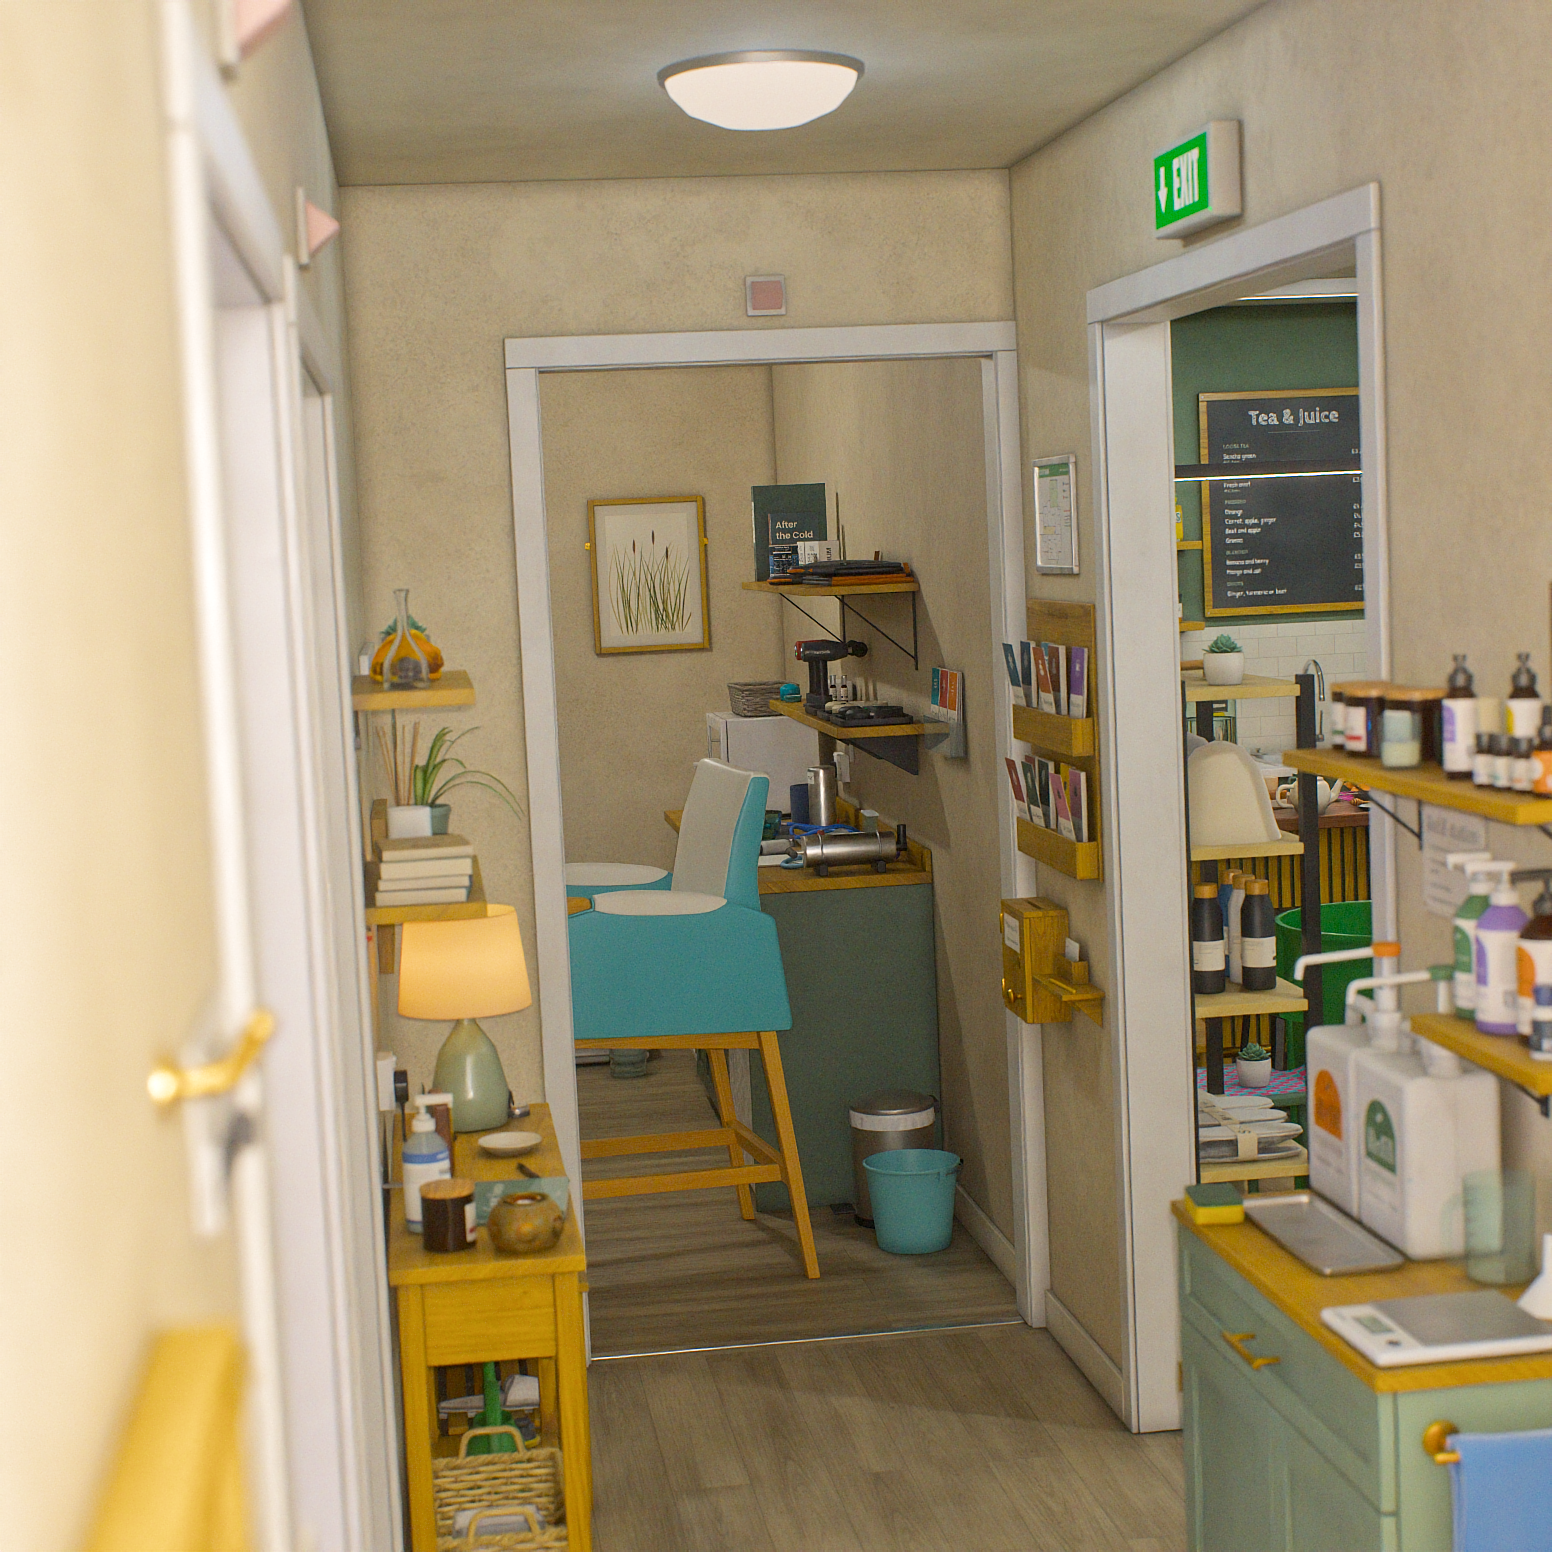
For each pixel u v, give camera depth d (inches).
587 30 156.54
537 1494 168.15
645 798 382.08
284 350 88.71
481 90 175.48
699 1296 249.93
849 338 225.07
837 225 224.62
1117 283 192.06
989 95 186.94
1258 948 213.82
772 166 218.11
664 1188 253.15
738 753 337.06
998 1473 199.82
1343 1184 138.56
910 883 279.01
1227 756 211.19
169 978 43.33
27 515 30.35
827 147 208.72
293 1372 91.58
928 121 197.67
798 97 168.00
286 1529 55.38
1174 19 161.44
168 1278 40.54
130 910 38.33
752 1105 278.97
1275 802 315.57
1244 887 217.12
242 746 89.43
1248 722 393.41
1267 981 214.15
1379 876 145.93
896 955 279.70
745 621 381.83
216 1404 34.28
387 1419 145.54
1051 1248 233.79
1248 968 214.43
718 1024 249.29
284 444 88.97
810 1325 239.22
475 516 222.54
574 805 380.73
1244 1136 211.75
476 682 223.79
